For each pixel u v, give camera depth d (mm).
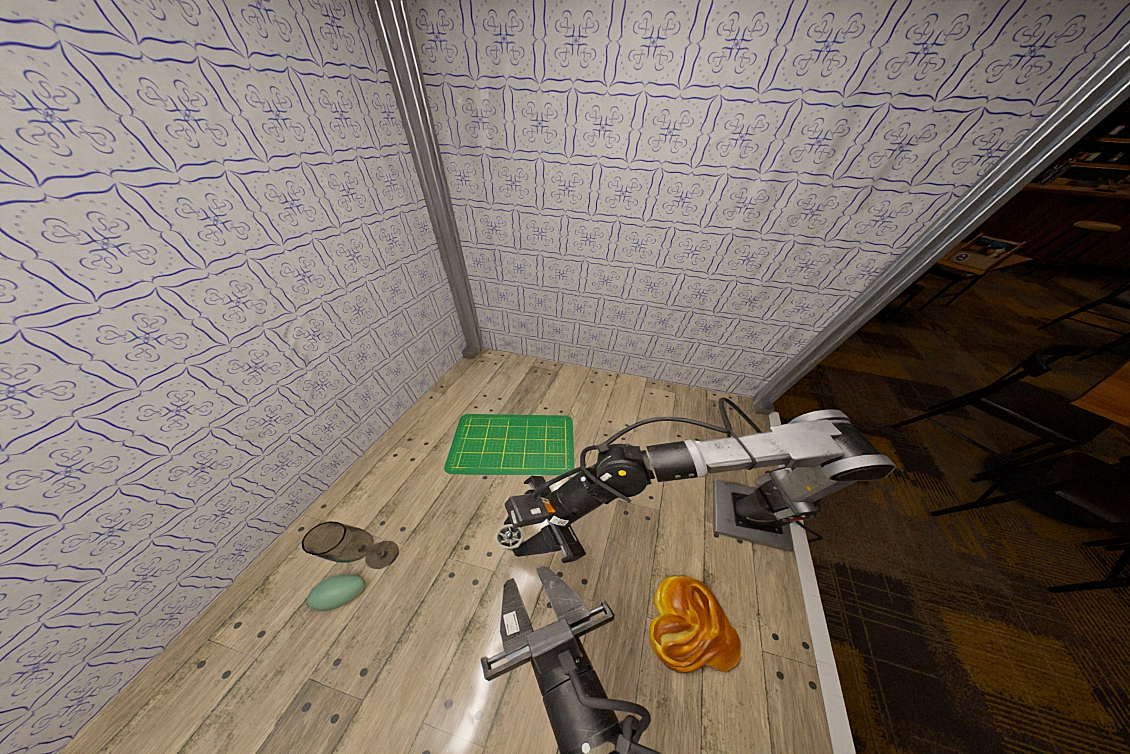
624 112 512
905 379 2370
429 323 841
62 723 402
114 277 325
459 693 465
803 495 505
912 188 501
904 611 1238
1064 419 1500
